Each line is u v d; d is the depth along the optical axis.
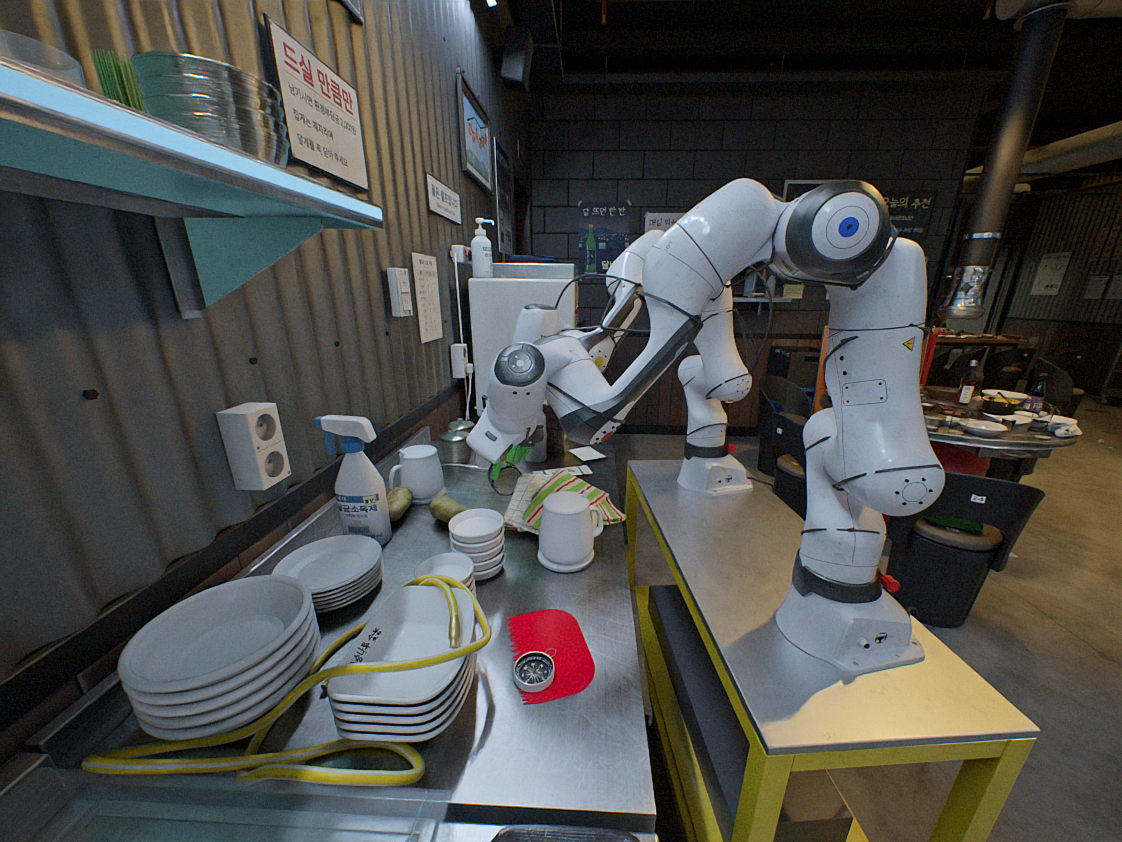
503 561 0.725
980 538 1.625
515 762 0.437
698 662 1.199
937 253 3.506
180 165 0.310
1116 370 5.255
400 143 1.156
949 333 6.393
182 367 0.568
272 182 0.387
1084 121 4.099
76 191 0.435
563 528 0.713
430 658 0.441
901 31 2.666
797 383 3.457
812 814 0.852
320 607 0.611
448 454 1.179
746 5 2.490
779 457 2.429
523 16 2.283
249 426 0.610
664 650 1.323
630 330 0.887
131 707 0.482
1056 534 2.461
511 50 2.114
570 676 0.533
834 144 3.296
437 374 1.494
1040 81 1.838
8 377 0.399
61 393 0.435
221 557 0.619
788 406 3.313
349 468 0.755
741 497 1.240
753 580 0.883
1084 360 6.042
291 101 0.731
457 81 1.588
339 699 0.401
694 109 3.263
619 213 3.510
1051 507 2.774
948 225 3.436
